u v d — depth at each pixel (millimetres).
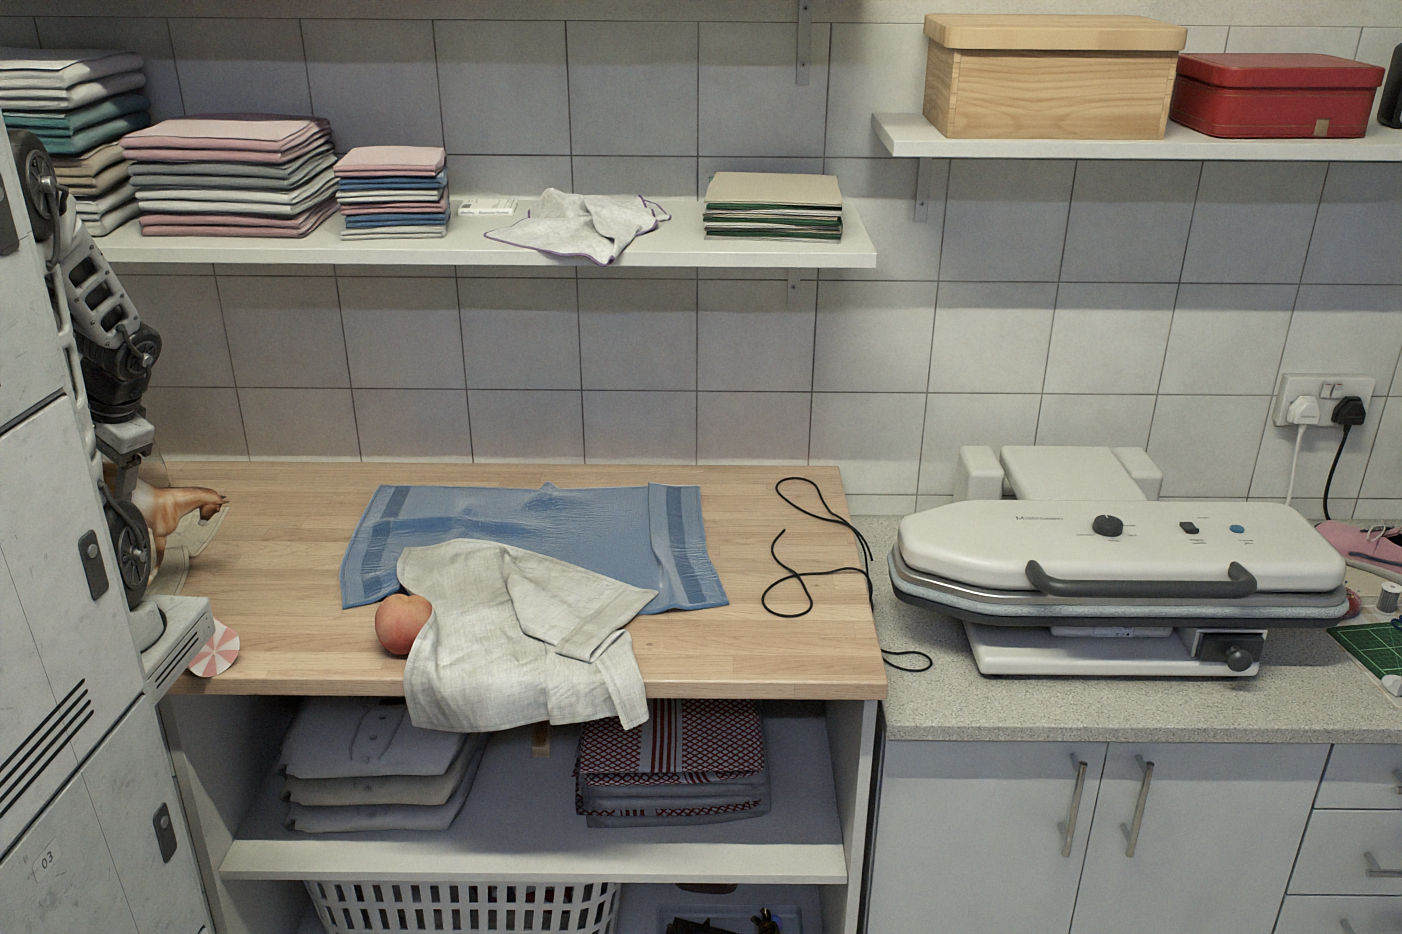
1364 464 2051
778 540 1807
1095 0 1711
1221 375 1976
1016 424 2018
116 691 1016
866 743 1574
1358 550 1919
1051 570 1583
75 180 1583
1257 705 1602
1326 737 1567
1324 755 1618
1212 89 1596
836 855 1734
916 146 1570
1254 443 2033
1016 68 1543
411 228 1617
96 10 1721
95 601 980
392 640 1489
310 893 1886
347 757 1693
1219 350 1956
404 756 1700
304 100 1778
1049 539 1640
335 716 1773
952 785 1645
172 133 1572
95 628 981
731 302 1921
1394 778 1637
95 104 1605
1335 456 1997
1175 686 1640
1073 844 1694
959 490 1957
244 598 1646
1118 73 1546
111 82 1628
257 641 1551
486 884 1837
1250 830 1681
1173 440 2031
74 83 1537
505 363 1970
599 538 1801
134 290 1915
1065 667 1632
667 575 1668
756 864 1717
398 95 1774
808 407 2005
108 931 1020
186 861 1151
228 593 1658
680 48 1743
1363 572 1923
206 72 1760
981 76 1548
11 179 853
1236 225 1860
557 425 2022
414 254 1578
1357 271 1894
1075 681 1649
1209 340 1948
